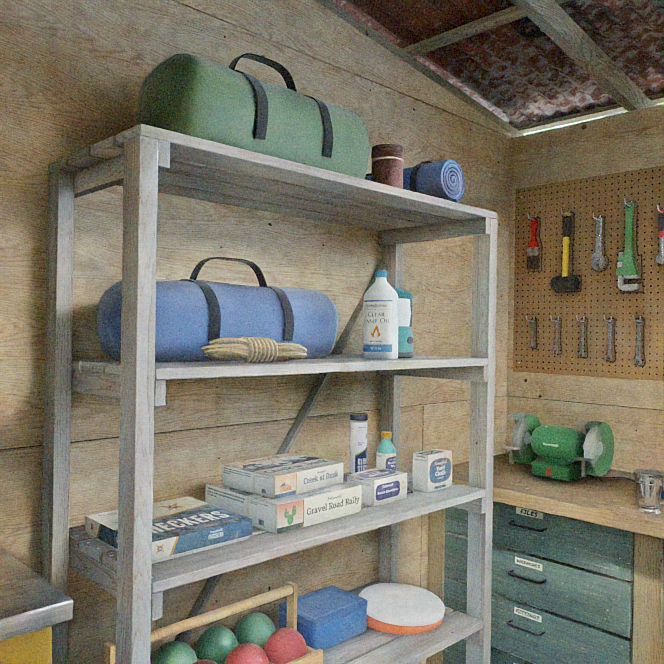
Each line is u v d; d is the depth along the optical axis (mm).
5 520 1478
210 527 1433
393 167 1819
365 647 1833
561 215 2740
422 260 2510
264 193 1710
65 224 1490
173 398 1771
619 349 2562
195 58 1435
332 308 1820
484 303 2030
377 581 2317
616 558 2008
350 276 2239
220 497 1690
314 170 1509
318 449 2143
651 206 2483
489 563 2033
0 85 1462
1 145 1465
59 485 1486
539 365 2803
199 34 1816
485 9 2277
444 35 2394
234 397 1910
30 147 1508
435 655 2500
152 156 1226
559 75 2653
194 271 1618
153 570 1298
